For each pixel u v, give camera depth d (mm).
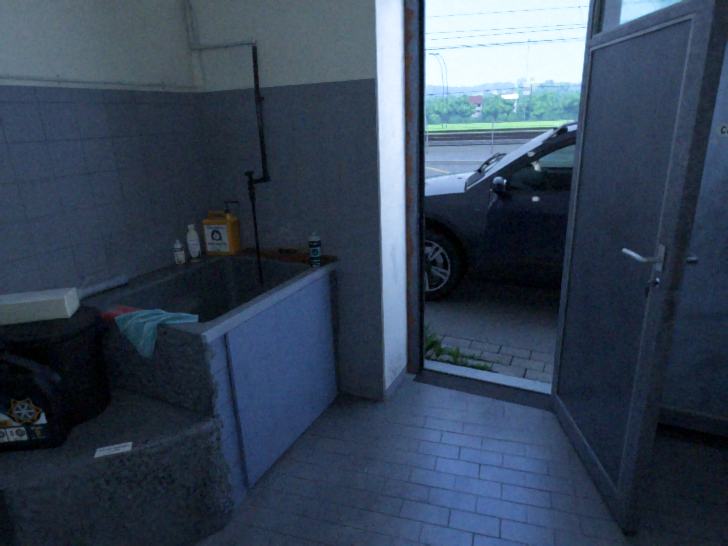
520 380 2858
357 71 2198
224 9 2420
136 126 2329
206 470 1785
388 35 2222
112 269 2293
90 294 2131
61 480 1556
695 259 1488
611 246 1858
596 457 2028
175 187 2582
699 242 2100
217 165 2734
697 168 1367
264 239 2738
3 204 1843
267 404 2084
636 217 1667
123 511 1676
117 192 2274
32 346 1621
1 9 1776
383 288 2490
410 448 2310
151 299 2298
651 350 1570
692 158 1359
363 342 2635
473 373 2956
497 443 2321
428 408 2620
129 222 2350
